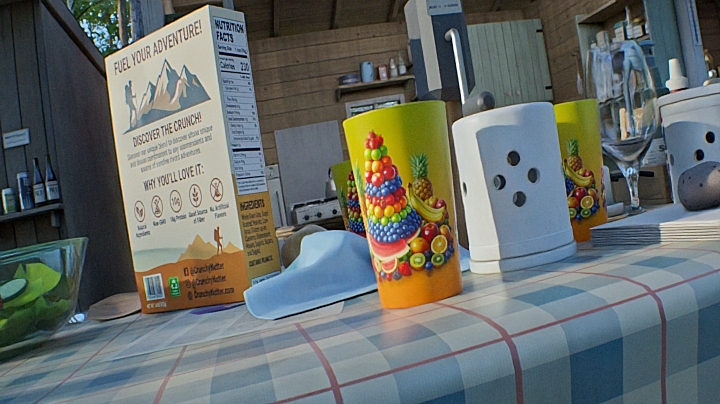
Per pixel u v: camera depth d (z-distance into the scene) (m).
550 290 0.390
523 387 0.322
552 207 0.527
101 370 0.438
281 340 0.418
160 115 0.728
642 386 0.351
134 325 0.688
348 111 5.346
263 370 0.330
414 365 0.311
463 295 0.449
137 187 0.759
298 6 5.070
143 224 0.761
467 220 0.560
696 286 0.360
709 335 0.364
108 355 0.504
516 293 0.405
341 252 0.604
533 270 0.502
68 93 3.262
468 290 0.470
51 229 2.860
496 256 0.530
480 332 0.333
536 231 0.521
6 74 2.781
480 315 0.362
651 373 0.352
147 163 0.746
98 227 3.610
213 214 0.706
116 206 4.302
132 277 4.515
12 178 2.797
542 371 0.324
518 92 5.469
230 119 0.696
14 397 0.387
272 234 0.742
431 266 0.444
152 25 2.832
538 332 0.330
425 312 0.408
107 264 3.709
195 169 0.711
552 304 0.357
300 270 0.588
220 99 0.684
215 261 0.712
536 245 0.521
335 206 4.813
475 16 5.721
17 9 2.792
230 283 0.706
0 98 2.773
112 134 4.528
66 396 0.356
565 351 0.328
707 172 0.497
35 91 2.830
